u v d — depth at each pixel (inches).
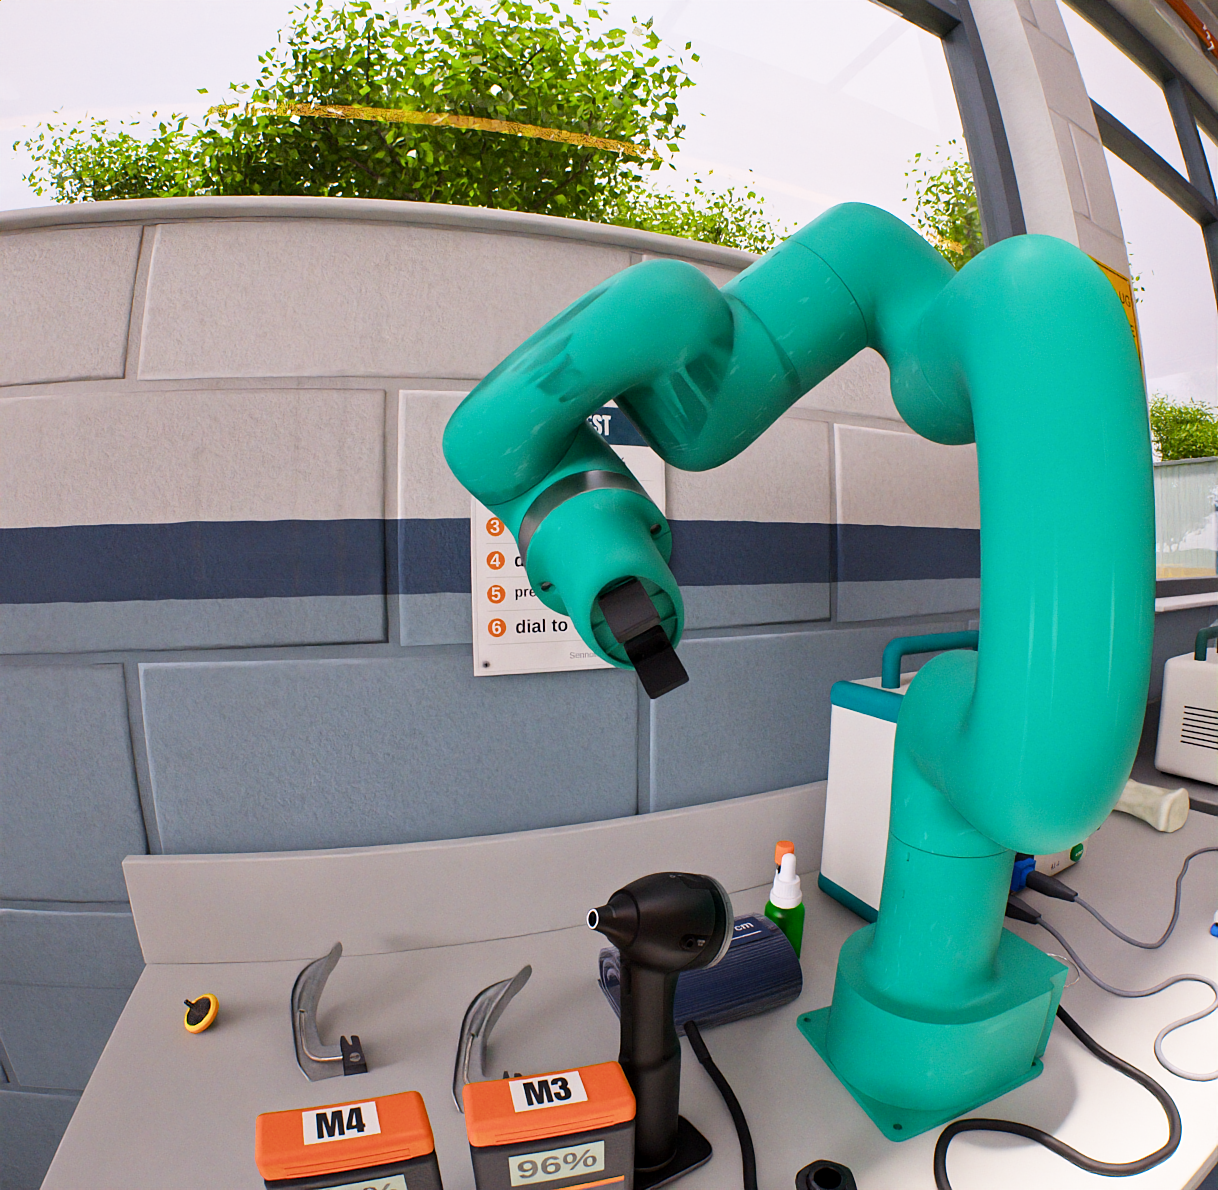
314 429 19.06
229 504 18.29
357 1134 7.30
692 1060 14.29
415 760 20.50
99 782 17.04
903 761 13.24
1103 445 7.62
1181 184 47.24
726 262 23.37
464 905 20.02
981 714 8.94
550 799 22.06
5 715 15.90
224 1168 9.60
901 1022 11.63
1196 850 20.47
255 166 198.44
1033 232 35.50
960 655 12.73
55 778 16.51
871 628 26.51
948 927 11.90
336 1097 12.45
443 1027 15.62
